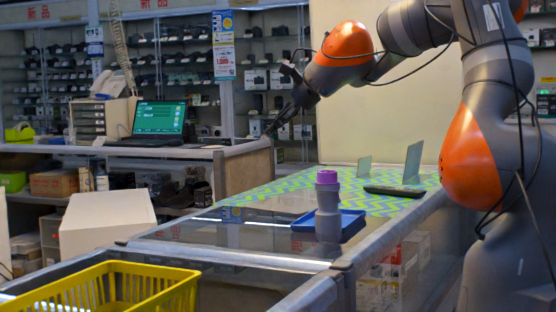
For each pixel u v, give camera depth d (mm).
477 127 1192
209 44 5975
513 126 1191
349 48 1591
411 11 1456
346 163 2559
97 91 3921
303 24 5097
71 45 6431
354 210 1680
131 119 3935
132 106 3926
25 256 4044
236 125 5584
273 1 5155
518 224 1190
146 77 6006
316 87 1639
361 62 1608
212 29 5439
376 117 2466
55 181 3807
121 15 5860
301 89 1656
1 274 2351
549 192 1147
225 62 5420
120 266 1056
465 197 1186
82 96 6378
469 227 2405
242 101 5668
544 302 1117
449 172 1193
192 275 991
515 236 1183
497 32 1271
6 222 2376
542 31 4681
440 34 1459
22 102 6767
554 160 1145
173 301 931
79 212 2609
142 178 3899
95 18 6005
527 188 1131
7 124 6860
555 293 1129
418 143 2205
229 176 3330
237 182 3403
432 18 1448
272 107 5756
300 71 5137
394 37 1490
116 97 3874
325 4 2467
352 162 2548
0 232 2353
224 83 5454
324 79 1626
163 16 6078
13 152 4297
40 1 6293
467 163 1172
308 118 5608
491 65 1250
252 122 5574
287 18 5585
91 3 6005
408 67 2371
